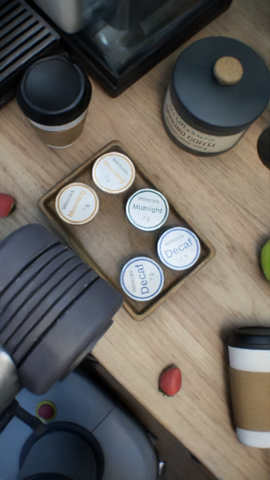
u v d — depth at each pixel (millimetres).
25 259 288
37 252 294
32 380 288
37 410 1089
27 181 518
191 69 453
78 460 891
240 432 460
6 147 522
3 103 514
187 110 448
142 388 494
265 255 490
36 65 426
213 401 496
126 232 512
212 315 510
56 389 1101
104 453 1086
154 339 502
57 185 503
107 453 1087
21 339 281
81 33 516
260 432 447
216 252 520
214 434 491
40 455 886
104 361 496
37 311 280
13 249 289
